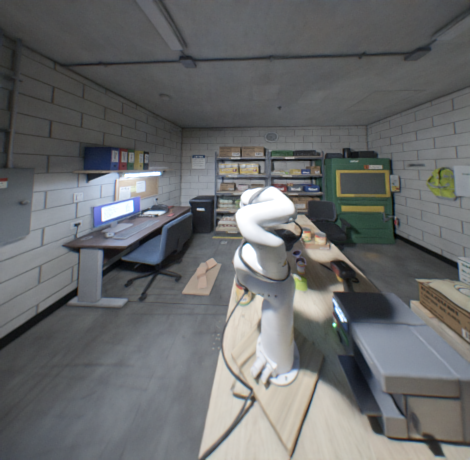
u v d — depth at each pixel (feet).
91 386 2.512
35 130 3.525
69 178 4.159
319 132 9.957
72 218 4.220
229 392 1.121
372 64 3.999
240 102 6.336
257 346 1.358
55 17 2.731
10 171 2.933
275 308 1.202
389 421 0.928
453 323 3.041
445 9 2.604
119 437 2.038
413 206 6.916
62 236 4.005
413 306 3.688
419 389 0.930
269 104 6.544
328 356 1.333
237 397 1.097
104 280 4.866
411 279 4.886
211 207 8.230
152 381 2.570
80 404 2.322
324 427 0.970
